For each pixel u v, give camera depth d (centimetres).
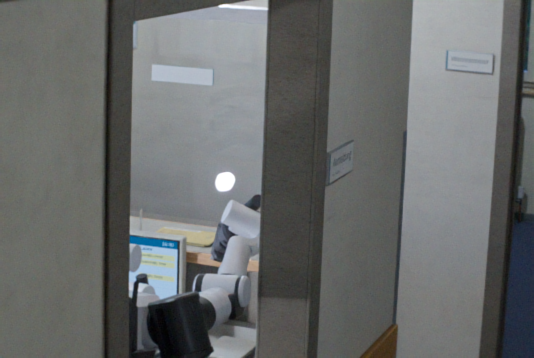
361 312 392.7
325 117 338.0
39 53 194.7
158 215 645.1
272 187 340.9
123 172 236.1
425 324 607.0
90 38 208.8
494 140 580.5
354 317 386.4
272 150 339.1
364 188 381.5
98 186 216.8
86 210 213.8
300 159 336.8
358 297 387.9
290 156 337.6
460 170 588.4
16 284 195.5
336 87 347.7
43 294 203.5
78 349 216.0
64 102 203.4
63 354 211.3
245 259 350.6
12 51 187.6
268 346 349.3
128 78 233.9
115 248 236.3
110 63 228.1
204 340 313.6
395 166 410.4
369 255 393.9
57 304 207.9
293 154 337.3
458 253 595.5
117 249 237.1
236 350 405.9
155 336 316.6
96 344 221.9
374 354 403.1
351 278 379.1
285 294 344.9
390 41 390.9
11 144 190.2
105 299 236.9
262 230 344.0
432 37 582.0
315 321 348.4
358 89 366.0
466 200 589.8
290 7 330.5
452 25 577.9
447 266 598.4
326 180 346.9
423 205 597.3
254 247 354.2
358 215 378.8
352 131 364.9
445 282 600.1
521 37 572.2
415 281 605.0
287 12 331.0
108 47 227.7
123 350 243.5
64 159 205.3
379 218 399.7
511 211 589.3
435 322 605.1
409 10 407.2
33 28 192.3
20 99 191.2
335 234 360.4
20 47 189.5
